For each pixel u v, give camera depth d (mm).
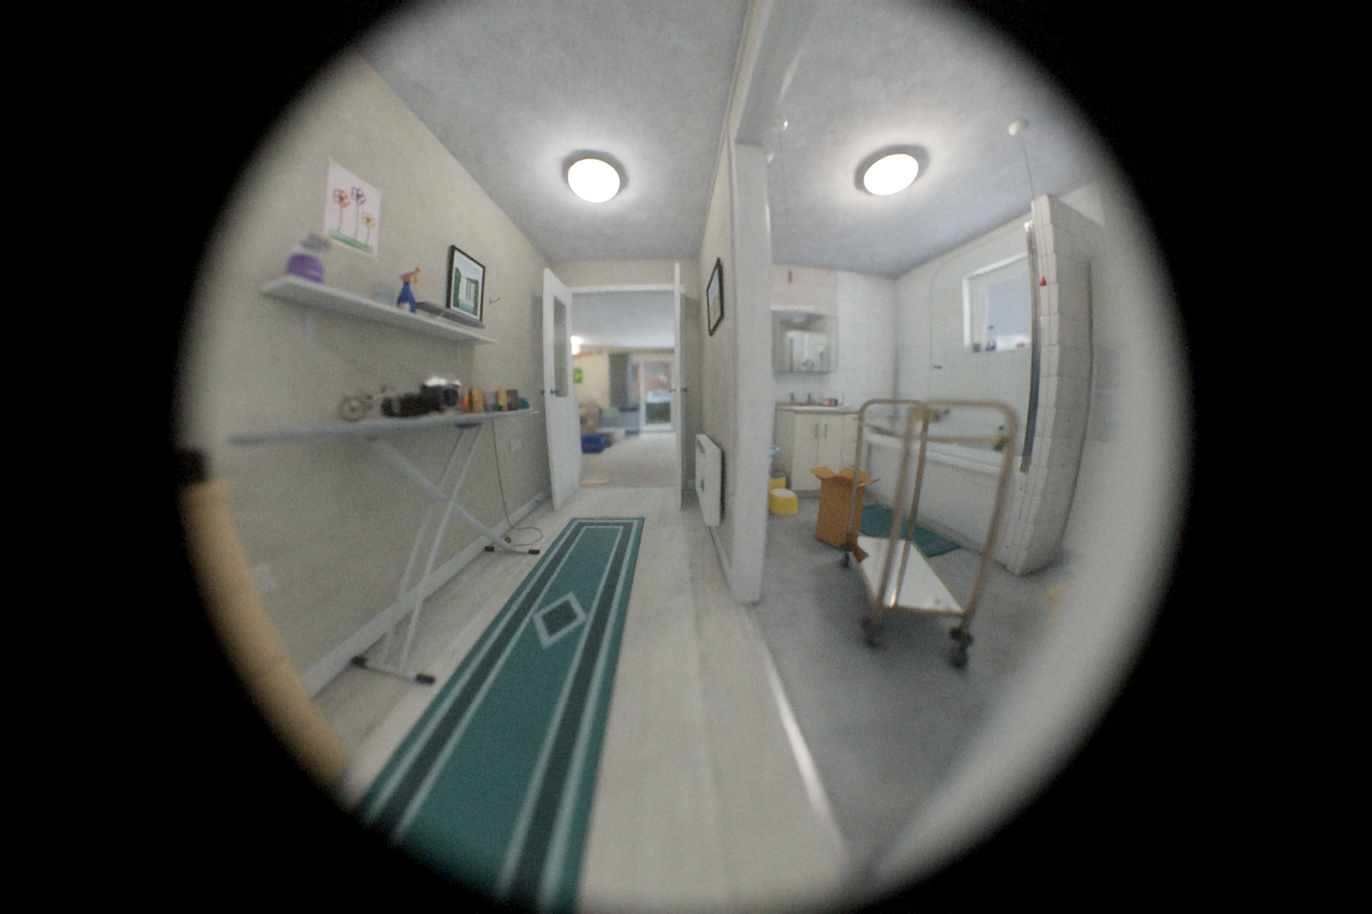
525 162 1155
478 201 1274
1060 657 100
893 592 834
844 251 2092
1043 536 945
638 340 5929
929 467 1620
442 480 1006
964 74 571
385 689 548
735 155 867
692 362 2523
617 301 3477
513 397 1341
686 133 1066
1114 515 88
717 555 1481
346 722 419
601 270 2374
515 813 350
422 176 872
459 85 680
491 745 481
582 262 2354
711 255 1623
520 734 524
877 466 2157
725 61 715
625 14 545
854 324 2538
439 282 1097
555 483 2060
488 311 1513
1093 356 827
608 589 1176
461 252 1184
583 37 605
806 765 464
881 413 2651
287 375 510
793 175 1310
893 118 847
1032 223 836
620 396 6871
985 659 626
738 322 982
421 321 889
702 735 564
